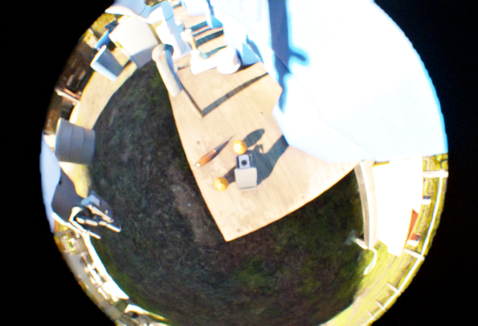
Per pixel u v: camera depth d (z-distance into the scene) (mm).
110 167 958
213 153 393
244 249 932
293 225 952
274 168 410
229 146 413
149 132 999
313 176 410
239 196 401
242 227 393
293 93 238
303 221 956
